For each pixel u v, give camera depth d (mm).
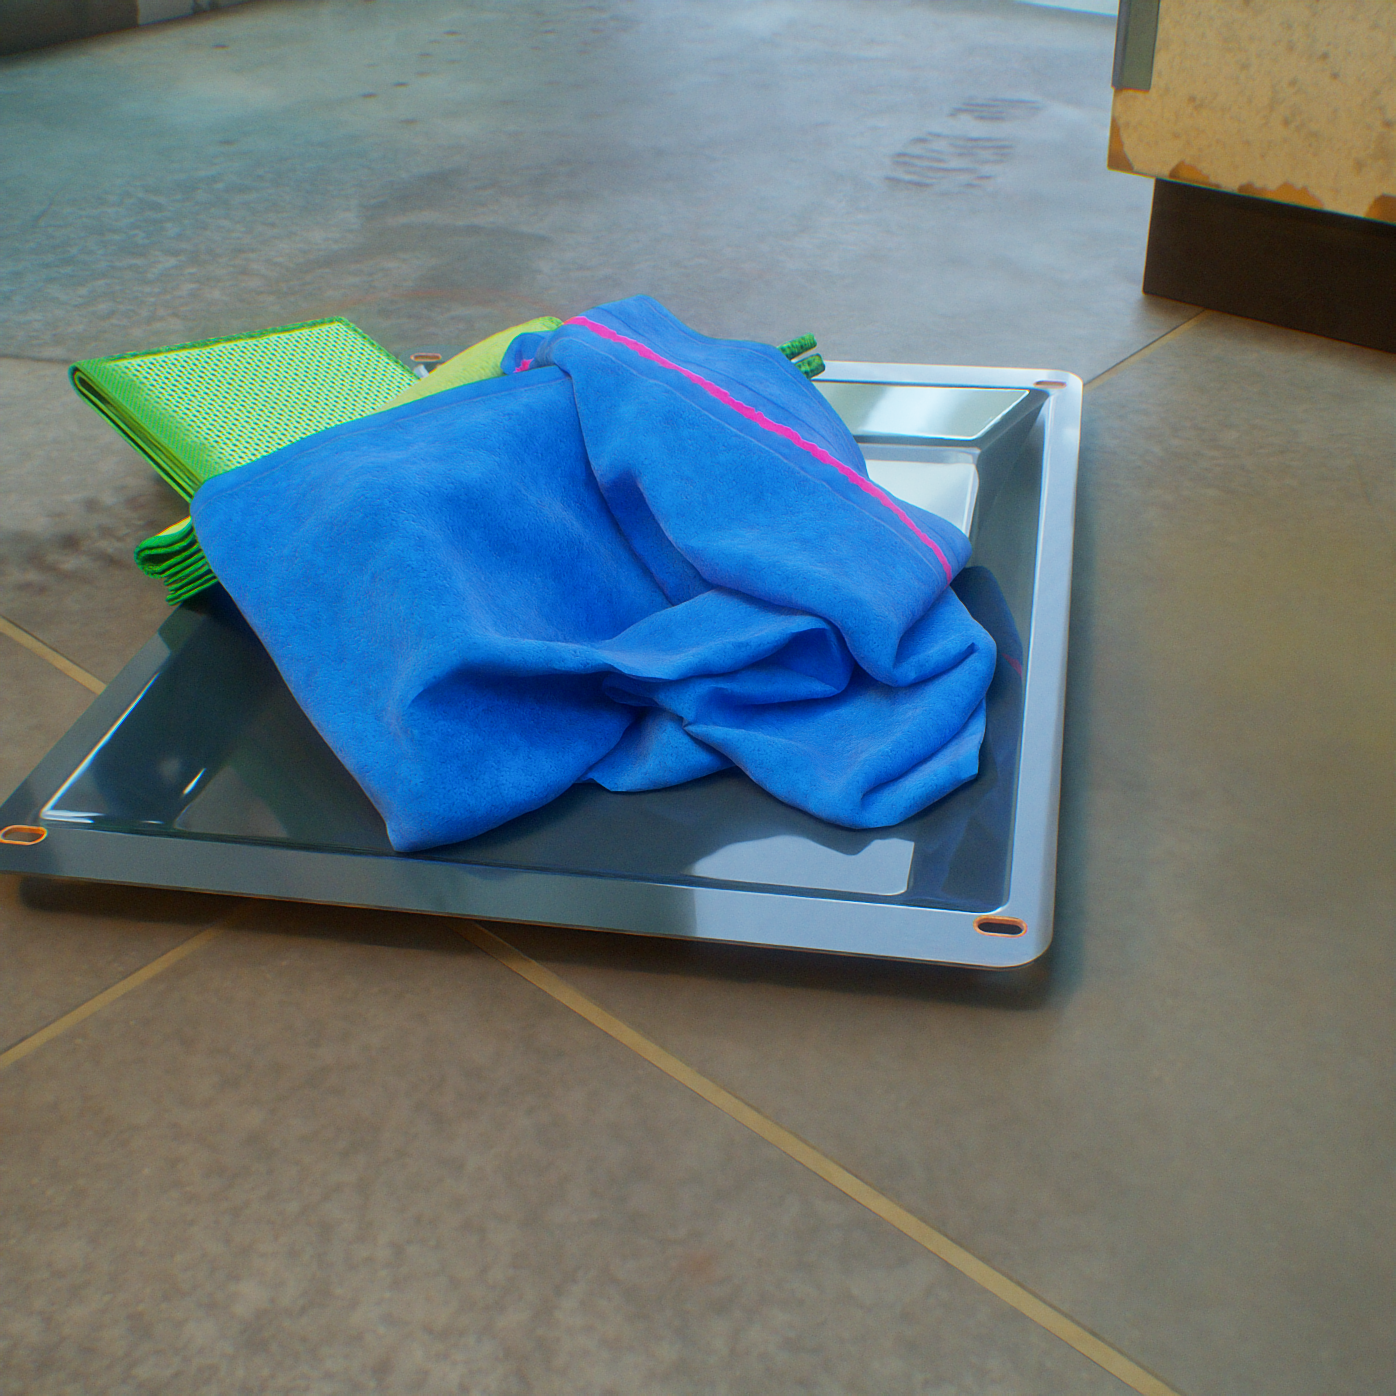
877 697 661
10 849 585
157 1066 532
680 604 671
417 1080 523
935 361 960
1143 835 607
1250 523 792
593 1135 502
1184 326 990
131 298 1082
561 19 1667
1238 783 630
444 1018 544
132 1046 539
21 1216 486
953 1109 505
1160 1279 455
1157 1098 506
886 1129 500
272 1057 533
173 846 583
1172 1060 518
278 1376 440
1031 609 692
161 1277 467
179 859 577
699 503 657
